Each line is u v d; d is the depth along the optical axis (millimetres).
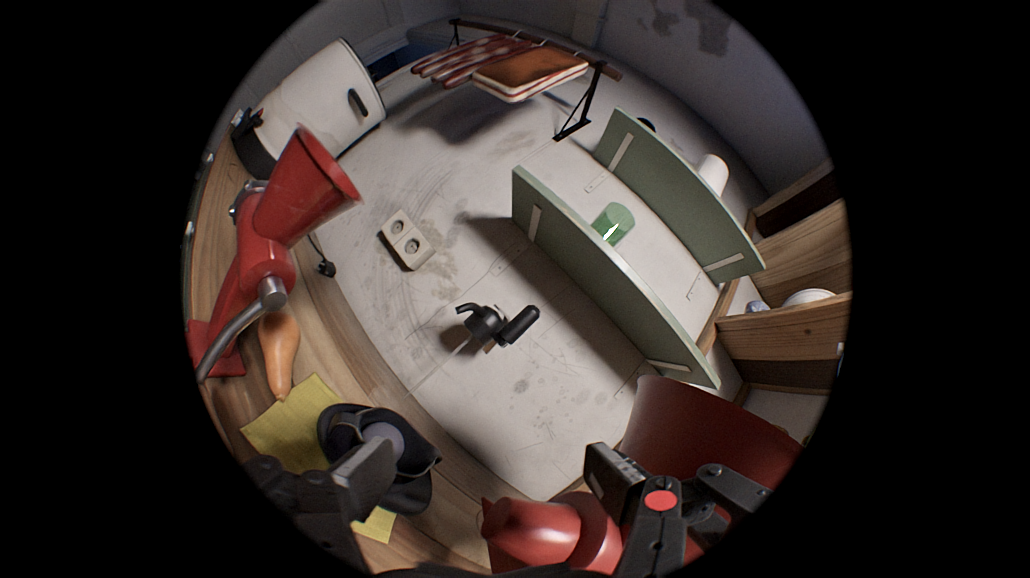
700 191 391
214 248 121
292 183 90
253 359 135
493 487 344
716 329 459
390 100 681
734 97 495
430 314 492
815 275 255
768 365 318
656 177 475
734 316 394
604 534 56
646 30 550
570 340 486
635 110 687
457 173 580
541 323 494
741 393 418
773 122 393
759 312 313
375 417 235
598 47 834
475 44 427
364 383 330
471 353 475
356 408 237
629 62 797
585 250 365
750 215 563
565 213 335
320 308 357
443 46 937
